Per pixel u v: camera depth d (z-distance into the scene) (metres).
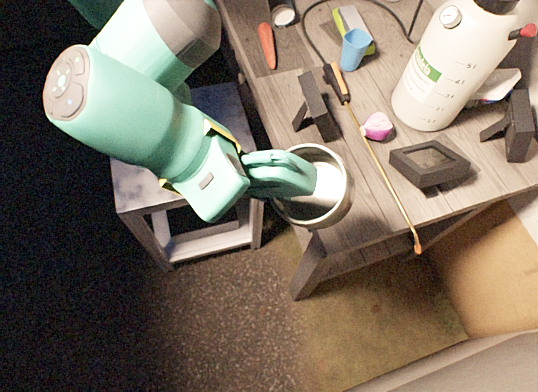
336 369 1.501
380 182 0.903
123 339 1.504
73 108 0.309
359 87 1.031
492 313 1.394
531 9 0.931
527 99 0.875
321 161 0.582
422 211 0.875
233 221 1.486
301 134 0.951
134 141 0.340
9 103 1.973
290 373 1.485
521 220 1.145
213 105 1.195
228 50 1.932
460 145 0.964
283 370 1.488
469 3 0.716
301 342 1.538
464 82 0.800
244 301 1.596
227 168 0.382
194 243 1.541
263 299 1.604
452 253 1.521
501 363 0.904
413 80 0.873
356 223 0.852
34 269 1.605
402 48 1.107
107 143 0.335
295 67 1.050
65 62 0.321
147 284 1.604
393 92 1.002
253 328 1.551
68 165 1.832
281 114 0.975
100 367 1.456
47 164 1.828
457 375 0.959
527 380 0.694
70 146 1.880
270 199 0.528
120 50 0.373
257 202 1.240
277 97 0.999
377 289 1.651
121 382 1.438
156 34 0.364
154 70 0.384
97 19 0.711
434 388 0.915
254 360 1.498
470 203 0.891
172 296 1.588
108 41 0.376
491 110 1.022
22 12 1.953
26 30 2.041
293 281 1.474
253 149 1.131
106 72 0.313
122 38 0.370
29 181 1.783
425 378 1.080
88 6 0.691
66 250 1.648
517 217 1.156
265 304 1.596
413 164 0.843
